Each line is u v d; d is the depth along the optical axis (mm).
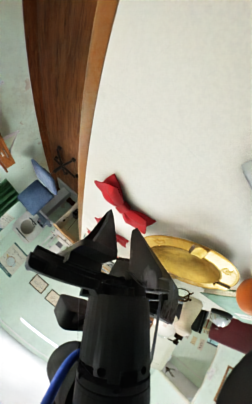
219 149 68
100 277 94
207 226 121
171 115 72
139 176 135
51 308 1799
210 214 108
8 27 313
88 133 132
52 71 719
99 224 139
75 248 76
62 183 2376
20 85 741
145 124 89
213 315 291
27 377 825
